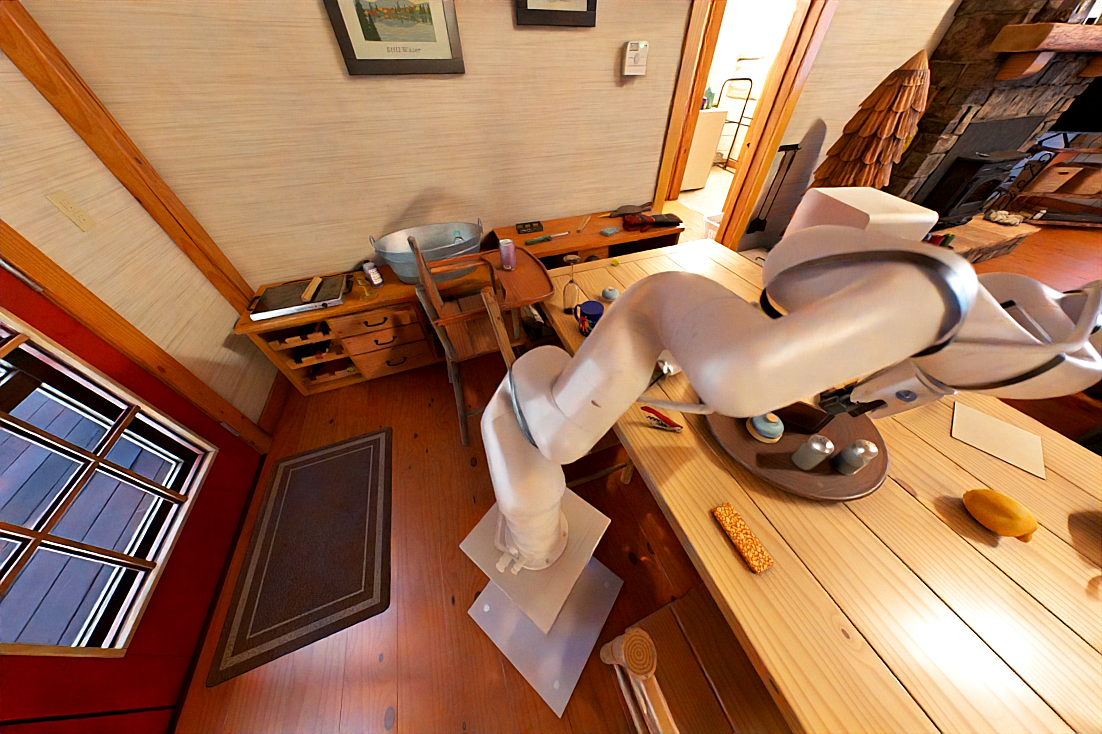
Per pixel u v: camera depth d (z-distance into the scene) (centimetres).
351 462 152.8
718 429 75.2
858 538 61.2
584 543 59.7
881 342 21.2
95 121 109.7
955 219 288.1
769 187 254.4
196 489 117.9
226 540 125.0
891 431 78.8
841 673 47.7
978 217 315.9
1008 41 190.6
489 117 157.0
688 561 122.4
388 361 180.1
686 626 74.5
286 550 125.3
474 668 101.1
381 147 149.3
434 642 105.7
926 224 160.6
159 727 89.8
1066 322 29.9
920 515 64.2
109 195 115.7
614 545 126.6
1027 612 52.9
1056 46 188.4
